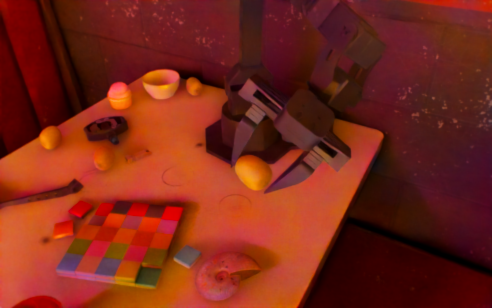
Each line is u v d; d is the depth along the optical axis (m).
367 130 0.989
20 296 0.622
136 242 0.684
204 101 1.109
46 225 0.741
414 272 1.015
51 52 1.405
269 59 1.060
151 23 1.193
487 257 1.047
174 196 0.802
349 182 0.833
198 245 0.701
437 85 0.885
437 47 0.846
